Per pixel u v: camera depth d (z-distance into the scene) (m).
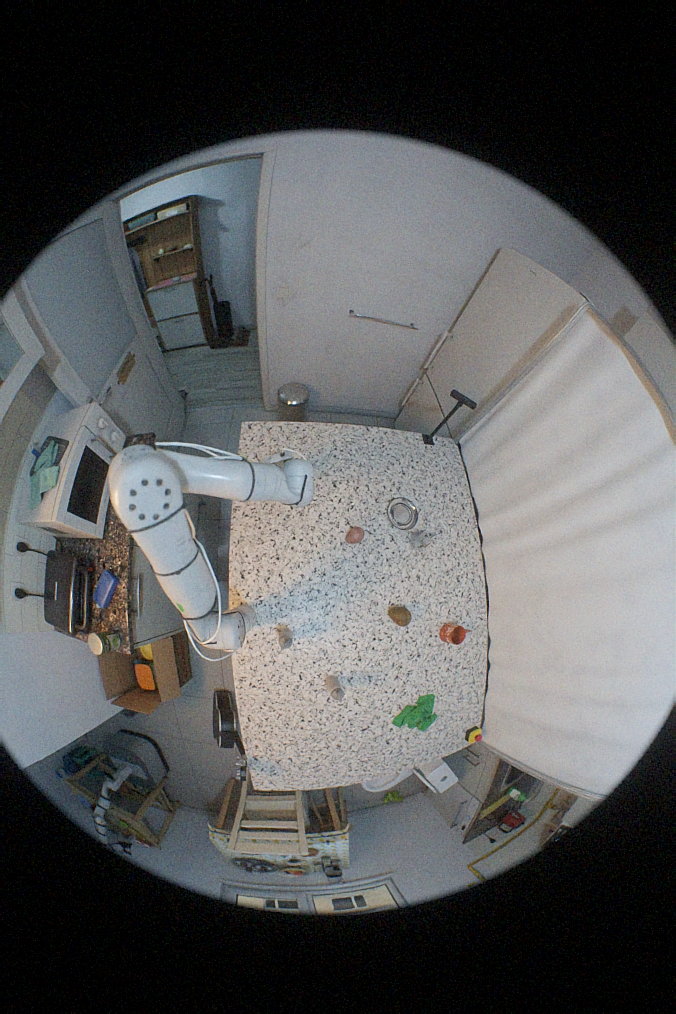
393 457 1.058
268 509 0.903
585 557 0.458
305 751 0.652
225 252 1.180
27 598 0.361
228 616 0.506
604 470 0.376
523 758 0.405
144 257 0.816
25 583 0.366
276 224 0.474
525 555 0.740
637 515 0.253
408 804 1.005
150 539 0.240
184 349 2.079
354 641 0.814
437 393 1.345
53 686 0.344
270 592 0.821
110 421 0.618
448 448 1.138
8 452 0.263
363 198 0.325
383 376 1.619
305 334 1.230
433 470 1.077
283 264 0.728
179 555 0.286
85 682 0.562
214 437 1.804
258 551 0.854
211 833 0.376
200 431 1.802
